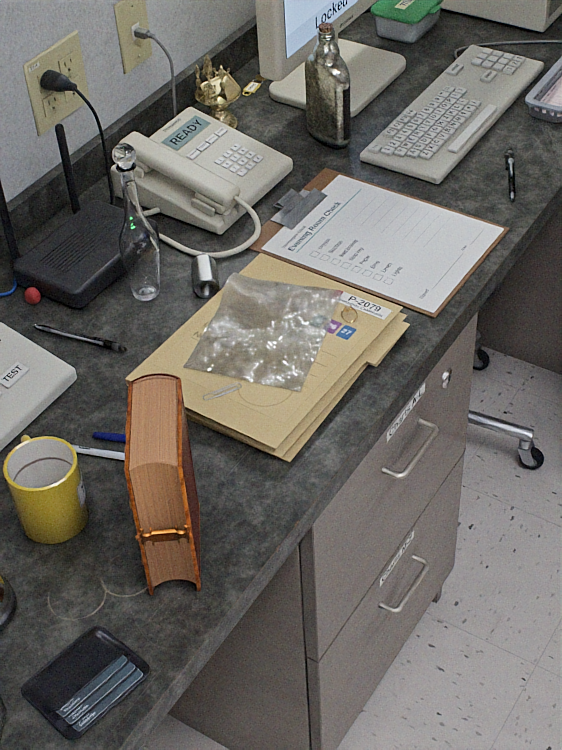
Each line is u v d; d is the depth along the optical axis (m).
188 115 1.841
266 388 1.434
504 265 1.649
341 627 1.599
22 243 1.712
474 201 1.739
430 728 1.928
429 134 1.837
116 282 1.636
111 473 1.375
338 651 1.625
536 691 1.969
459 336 1.598
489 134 1.870
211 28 1.975
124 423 1.434
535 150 1.831
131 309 1.592
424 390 1.547
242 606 1.256
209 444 1.402
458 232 1.679
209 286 1.607
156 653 1.193
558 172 1.785
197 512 1.299
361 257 1.647
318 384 1.435
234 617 1.248
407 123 1.874
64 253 1.632
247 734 1.837
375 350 1.492
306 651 1.563
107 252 1.630
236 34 2.026
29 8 1.590
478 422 2.294
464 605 2.101
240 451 1.392
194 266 1.614
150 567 1.221
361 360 1.479
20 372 1.458
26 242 1.714
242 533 1.301
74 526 1.295
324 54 1.756
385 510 1.585
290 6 1.758
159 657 1.189
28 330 1.569
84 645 1.195
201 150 1.785
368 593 1.652
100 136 1.673
